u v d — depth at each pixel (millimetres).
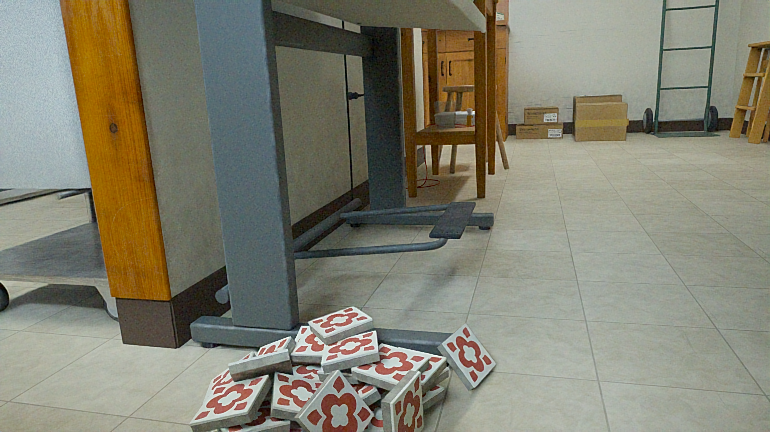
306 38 1220
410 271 1413
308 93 1639
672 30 4269
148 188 966
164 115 1001
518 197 2238
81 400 880
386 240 1708
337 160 1891
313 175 1686
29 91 1062
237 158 925
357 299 1243
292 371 800
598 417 770
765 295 1155
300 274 1431
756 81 3812
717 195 2099
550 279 1308
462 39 4189
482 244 1616
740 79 4108
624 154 3298
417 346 919
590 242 1584
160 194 993
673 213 1863
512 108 4712
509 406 807
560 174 2723
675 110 4395
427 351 916
